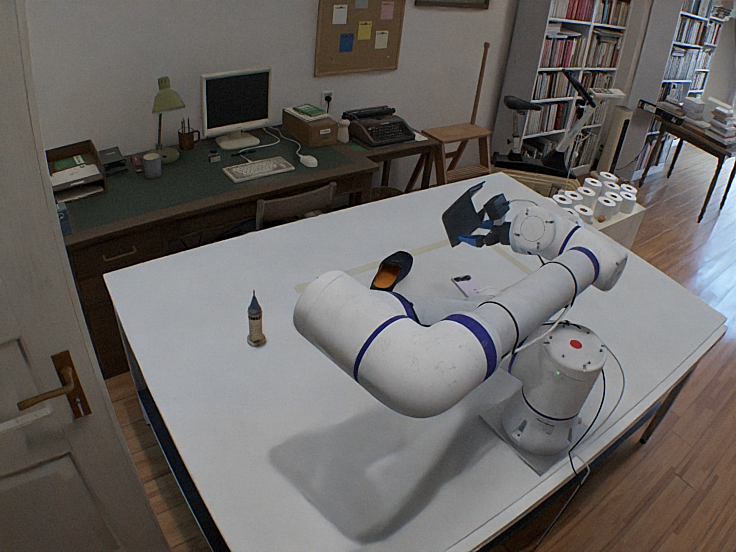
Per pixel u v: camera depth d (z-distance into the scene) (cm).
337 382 139.9
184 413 125.9
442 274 184.3
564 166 374.9
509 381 145.5
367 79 311.7
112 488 123.2
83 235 186.9
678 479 207.2
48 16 187.0
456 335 73.3
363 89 314.2
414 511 110.8
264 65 267.1
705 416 239.1
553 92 383.2
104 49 211.9
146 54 225.9
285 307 162.4
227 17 239.6
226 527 102.9
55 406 100.0
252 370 140.2
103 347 217.2
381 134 294.3
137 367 190.0
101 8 200.0
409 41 313.5
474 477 119.1
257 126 265.0
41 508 111.6
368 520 108.1
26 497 106.9
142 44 221.9
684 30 397.7
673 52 402.6
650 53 414.5
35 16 183.3
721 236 409.6
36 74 197.7
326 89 298.8
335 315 75.8
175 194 217.1
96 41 207.4
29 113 69.4
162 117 249.0
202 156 249.4
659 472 210.6
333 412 131.6
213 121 248.8
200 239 300.0
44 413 99.5
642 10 396.4
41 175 75.7
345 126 287.2
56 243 83.5
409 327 73.0
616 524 189.2
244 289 167.5
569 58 370.2
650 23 402.9
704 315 179.6
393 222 209.8
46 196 78.1
